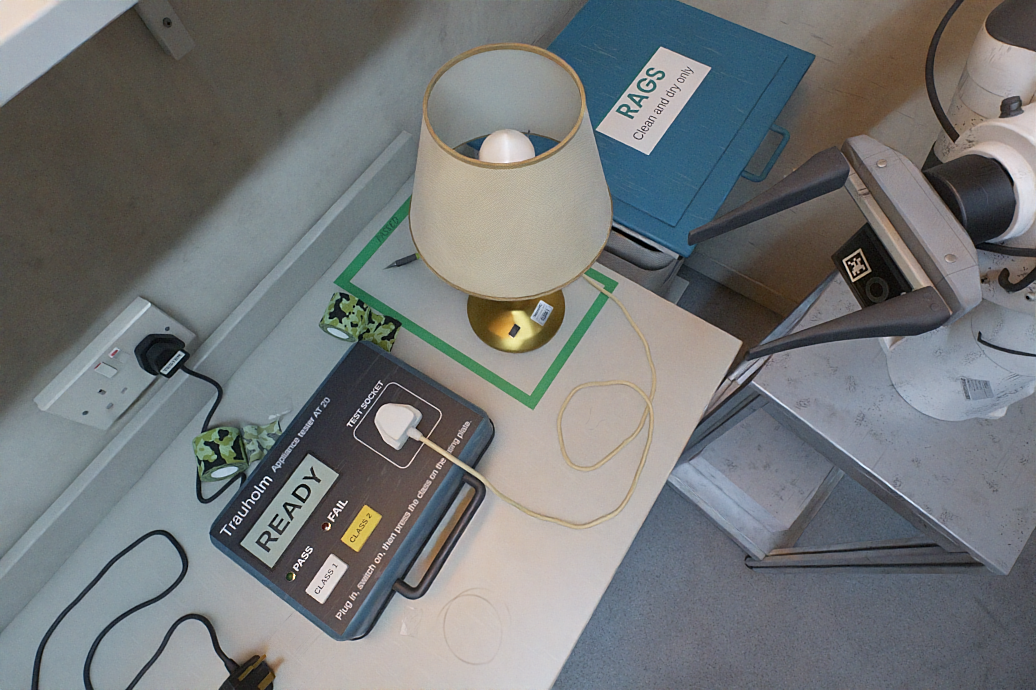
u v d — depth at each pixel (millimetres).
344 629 547
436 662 614
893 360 781
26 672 623
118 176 503
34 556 622
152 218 554
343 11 622
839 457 769
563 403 720
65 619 643
